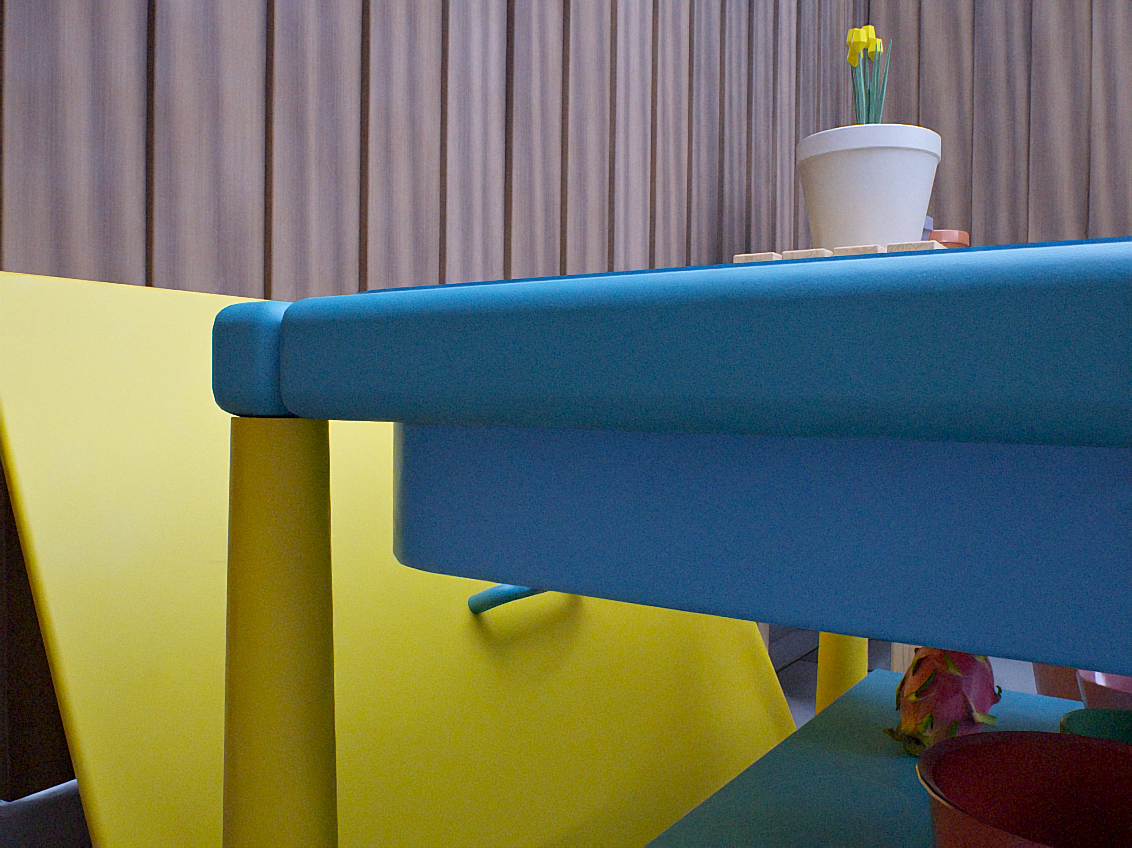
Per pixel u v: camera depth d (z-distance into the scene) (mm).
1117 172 1768
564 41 1113
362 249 861
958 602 288
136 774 521
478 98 985
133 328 637
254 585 406
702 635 1048
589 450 362
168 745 542
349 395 367
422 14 914
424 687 709
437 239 945
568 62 1111
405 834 642
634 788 850
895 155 1287
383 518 746
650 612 986
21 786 617
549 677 823
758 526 324
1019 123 1864
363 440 764
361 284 862
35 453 550
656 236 1292
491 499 389
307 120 801
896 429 256
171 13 690
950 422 246
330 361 371
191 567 599
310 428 412
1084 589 269
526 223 1055
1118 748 455
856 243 1321
